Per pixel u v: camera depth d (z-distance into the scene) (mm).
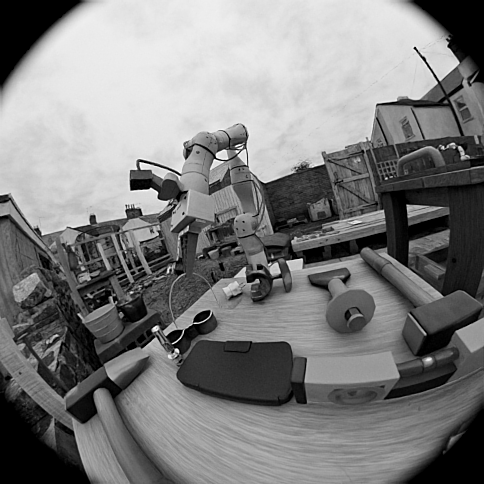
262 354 141
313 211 4269
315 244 1461
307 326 181
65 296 733
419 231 973
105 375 93
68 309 624
